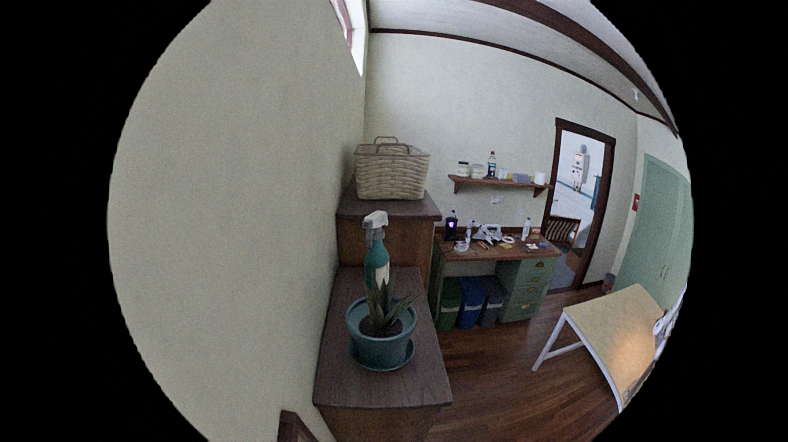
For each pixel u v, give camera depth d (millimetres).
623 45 587
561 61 1744
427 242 806
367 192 854
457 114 2080
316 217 512
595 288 2981
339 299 636
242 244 202
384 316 451
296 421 211
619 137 2208
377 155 801
